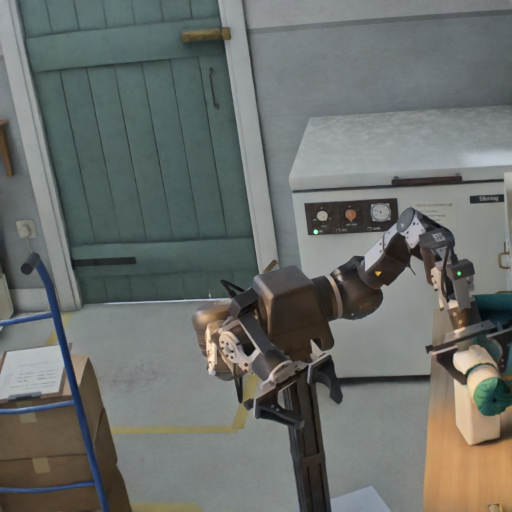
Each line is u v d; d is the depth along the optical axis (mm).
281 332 2262
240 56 4328
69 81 4545
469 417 2215
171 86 4483
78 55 4462
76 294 4978
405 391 4062
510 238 3169
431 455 2238
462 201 3736
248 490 3659
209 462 3832
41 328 4897
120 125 4599
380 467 3672
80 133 4646
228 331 1840
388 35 4206
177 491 3704
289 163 4519
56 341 4770
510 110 4099
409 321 3982
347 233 3864
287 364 1795
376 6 4161
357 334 4043
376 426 3889
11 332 4900
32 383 3219
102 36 4408
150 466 3855
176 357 4514
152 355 4554
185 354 4526
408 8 4143
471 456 2214
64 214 4839
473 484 2132
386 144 3944
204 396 4221
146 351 4590
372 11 4173
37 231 4866
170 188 4695
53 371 3268
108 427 3472
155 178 4685
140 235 4823
